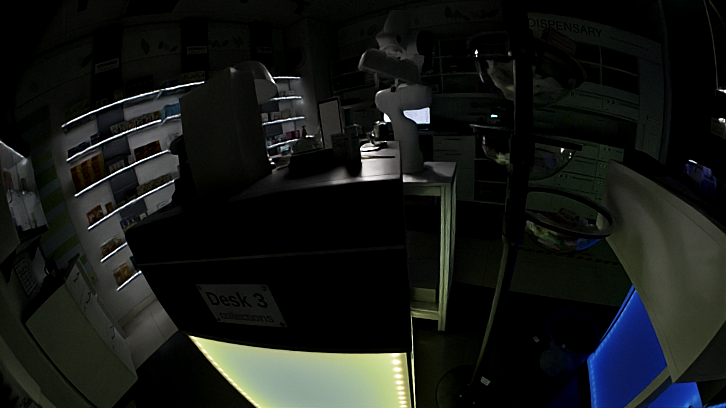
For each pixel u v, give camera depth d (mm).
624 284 1324
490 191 2765
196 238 324
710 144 169
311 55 2487
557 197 2245
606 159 1775
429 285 1260
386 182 292
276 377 562
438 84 2522
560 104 1755
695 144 213
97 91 577
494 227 2311
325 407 652
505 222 500
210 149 369
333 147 502
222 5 1187
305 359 498
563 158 2014
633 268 369
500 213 2622
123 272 1201
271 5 1597
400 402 606
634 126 1475
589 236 417
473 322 1311
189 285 383
